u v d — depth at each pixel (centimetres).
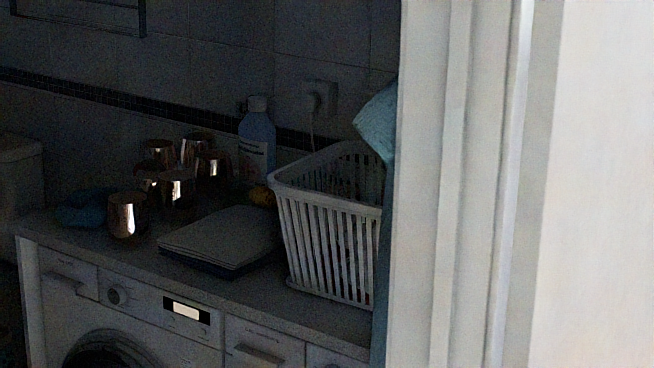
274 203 243.7
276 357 202.1
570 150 120.3
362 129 133.4
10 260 322.5
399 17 232.0
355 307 195.2
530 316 123.8
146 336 226.0
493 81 117.9
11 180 312.4
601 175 129.4
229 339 209.3
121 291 224.4
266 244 213.0
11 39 318.7
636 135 135.4
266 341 202.9
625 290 146.3
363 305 193.8
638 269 148.5
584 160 124.2
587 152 124.3
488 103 119.1
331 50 246.0
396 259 133.5
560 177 120.0
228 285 203.6
